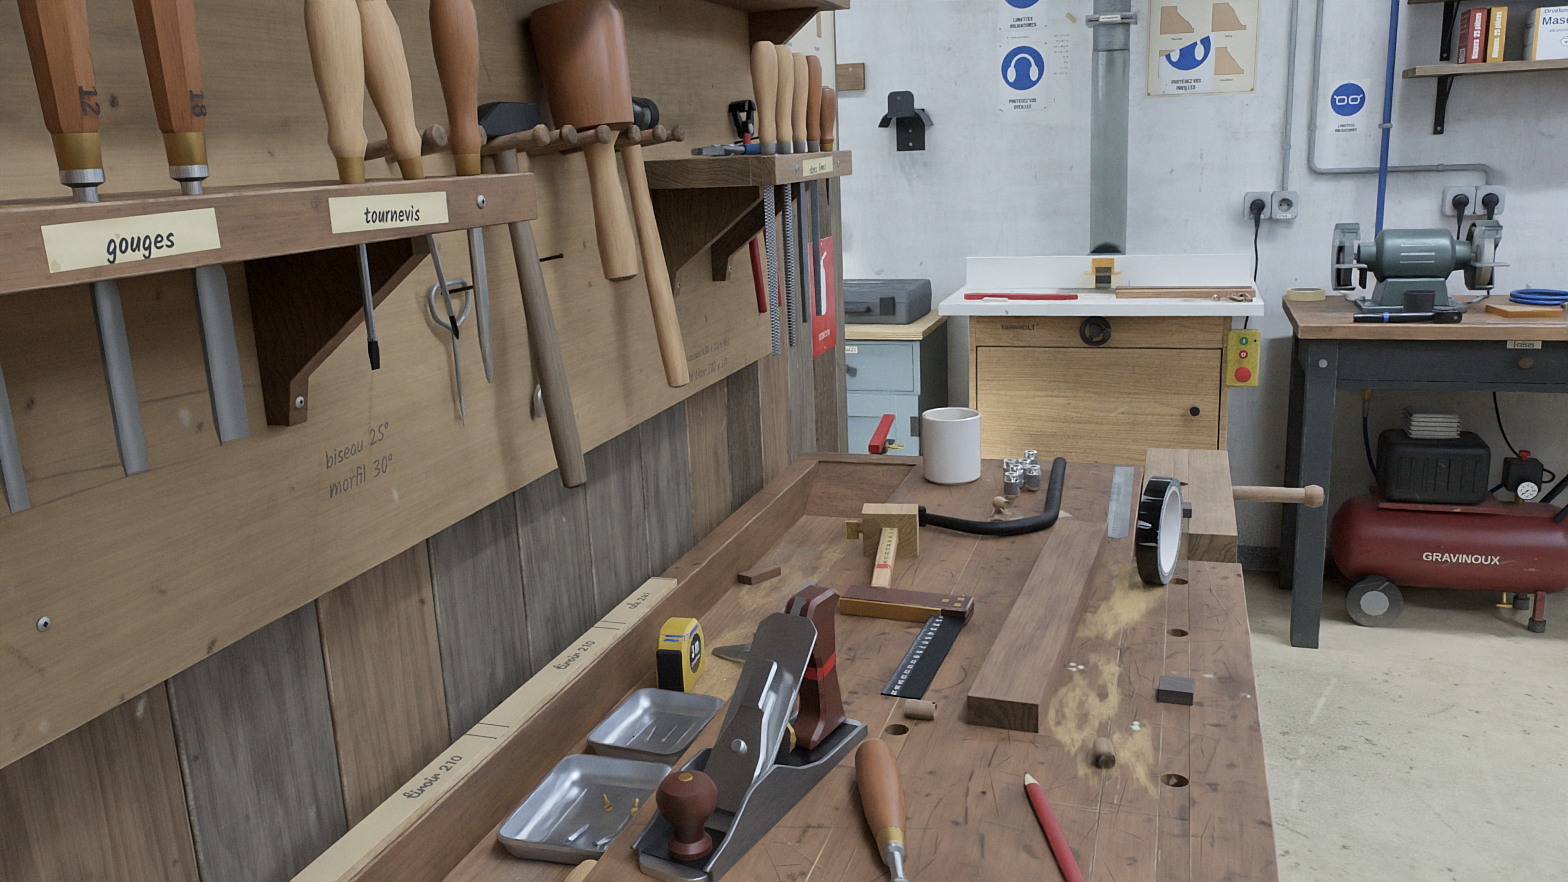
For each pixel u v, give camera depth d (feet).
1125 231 11.739
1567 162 10.473
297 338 2.516
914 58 11.969
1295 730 8.868
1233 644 3.644
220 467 2.473
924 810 2.818
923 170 12.202
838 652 3.711
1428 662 9.878
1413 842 7.435
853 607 3.986
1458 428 10.292
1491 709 9.053
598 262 4.043
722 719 3.309
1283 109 11.060
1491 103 10.544
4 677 2.030
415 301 3.084
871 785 2.766
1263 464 11.856
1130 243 11.751
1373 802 7.889
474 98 2.392
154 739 2.500
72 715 2.159
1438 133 10.705
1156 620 3.847
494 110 3.184
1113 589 4.124
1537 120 10.468
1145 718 3.211
